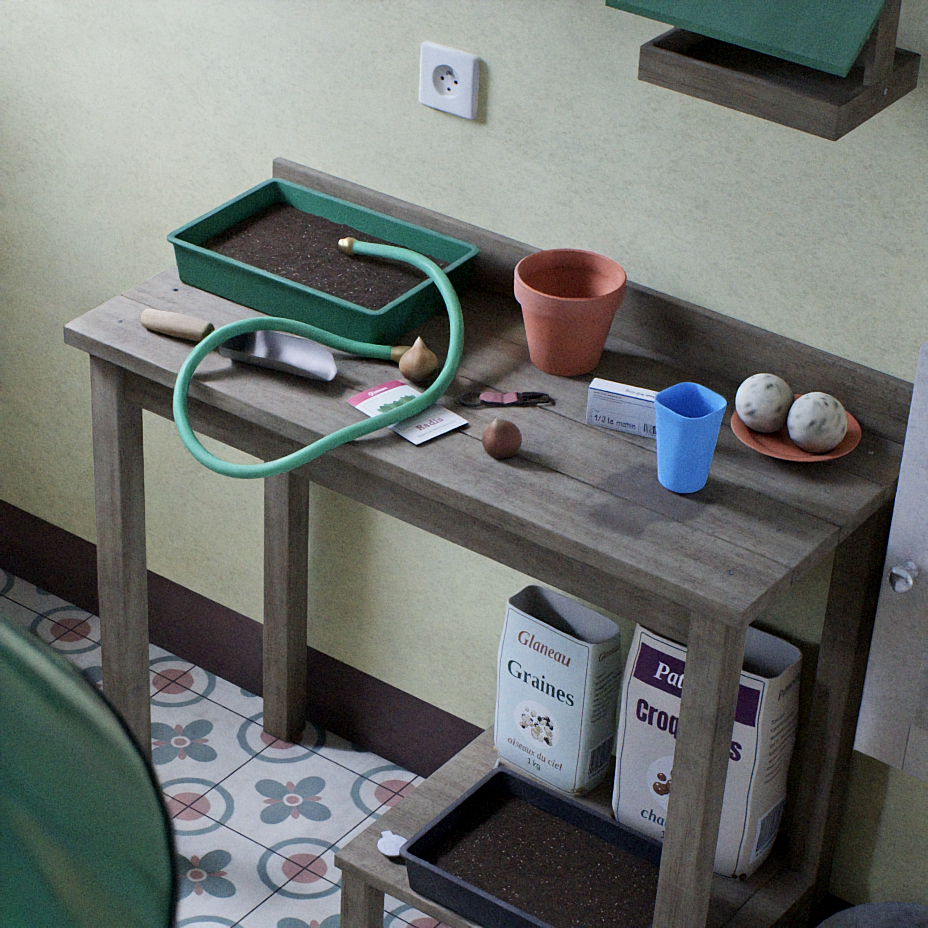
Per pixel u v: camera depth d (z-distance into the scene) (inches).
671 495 104.62
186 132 128.01
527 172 115.21
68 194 135.77
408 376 111.45
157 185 131.08
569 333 110.65
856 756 118.11
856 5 90.98
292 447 111.76
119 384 116.82
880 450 107.57
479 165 116.83
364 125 120.21
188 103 127.00
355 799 137.03
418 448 107.53
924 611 102.84
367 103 119.47
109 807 26.39
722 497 104.51
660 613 102.24
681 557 100.89
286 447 112.01
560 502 104.14
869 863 120.53
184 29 124.87
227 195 128.16
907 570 101.32
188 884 131.40
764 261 109.04
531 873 118.25
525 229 116.80
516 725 125.39
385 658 136.15
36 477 148.54
